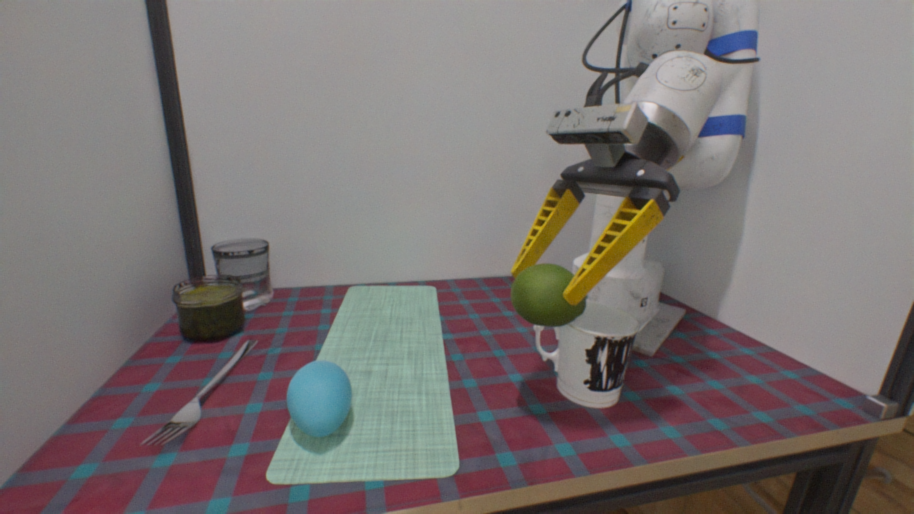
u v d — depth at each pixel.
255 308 0.632
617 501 0.366
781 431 0.393
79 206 0.403
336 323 0.587
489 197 0.766
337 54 0.639
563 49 0.720
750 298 0.589
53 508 0.289
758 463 0.412
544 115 0.746
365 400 0.417
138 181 0.516
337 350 0.513
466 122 0.716
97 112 0.437
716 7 0.509
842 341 0.478
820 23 0.490
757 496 0.690
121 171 0.479
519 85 0.720
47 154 0.363
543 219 0.410
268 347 0.517
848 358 0.473
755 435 0.387
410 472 0.329
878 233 0.442
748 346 0.562
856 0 0.454
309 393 0.346
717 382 0.472
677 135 0.364
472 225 0.773
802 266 0.519
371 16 0.635
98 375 0.424
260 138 0.646
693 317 0.652
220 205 0.660
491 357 0.511
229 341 0.529
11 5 0.330
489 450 0.357
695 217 0.679
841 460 0.434
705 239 0.661
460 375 0.470
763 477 0.409
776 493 0.698
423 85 0.682
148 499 0.299
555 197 0.433
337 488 0.313
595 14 0.717
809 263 0.510
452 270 0.790
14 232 0.325
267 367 0.473
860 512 0.581
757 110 0.569
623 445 0.368
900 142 0.422
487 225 0.781
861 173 0.455
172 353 0.496
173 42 0.585
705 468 0.367
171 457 0.338
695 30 0.400
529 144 0.755
